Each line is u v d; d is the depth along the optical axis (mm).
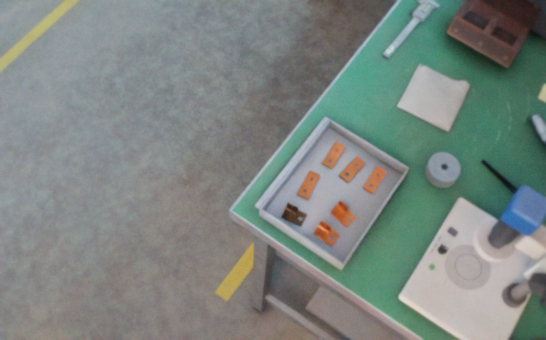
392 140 1330
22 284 1957
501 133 1350
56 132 2220
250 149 2218
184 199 2119
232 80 2352
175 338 1902
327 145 1313
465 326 1127
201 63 2383
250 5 2527
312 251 1208
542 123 1337
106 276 1983
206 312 1944
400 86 1396
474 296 1155
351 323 1705
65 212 2079
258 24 2482
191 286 1980
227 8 2515
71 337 1887
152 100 2297
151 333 1905
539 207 905
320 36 2467
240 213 1239
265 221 1233
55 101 2280
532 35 1487
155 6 2508
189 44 2423
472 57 1445
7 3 2495
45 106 2269
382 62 1425
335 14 2523
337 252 1205
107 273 1988
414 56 1438
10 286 1952
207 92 2322
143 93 2310
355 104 1369
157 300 1955
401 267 1200
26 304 1927
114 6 2501
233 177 2164
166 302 1953
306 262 1197
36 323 1901
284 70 2382
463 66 1431
